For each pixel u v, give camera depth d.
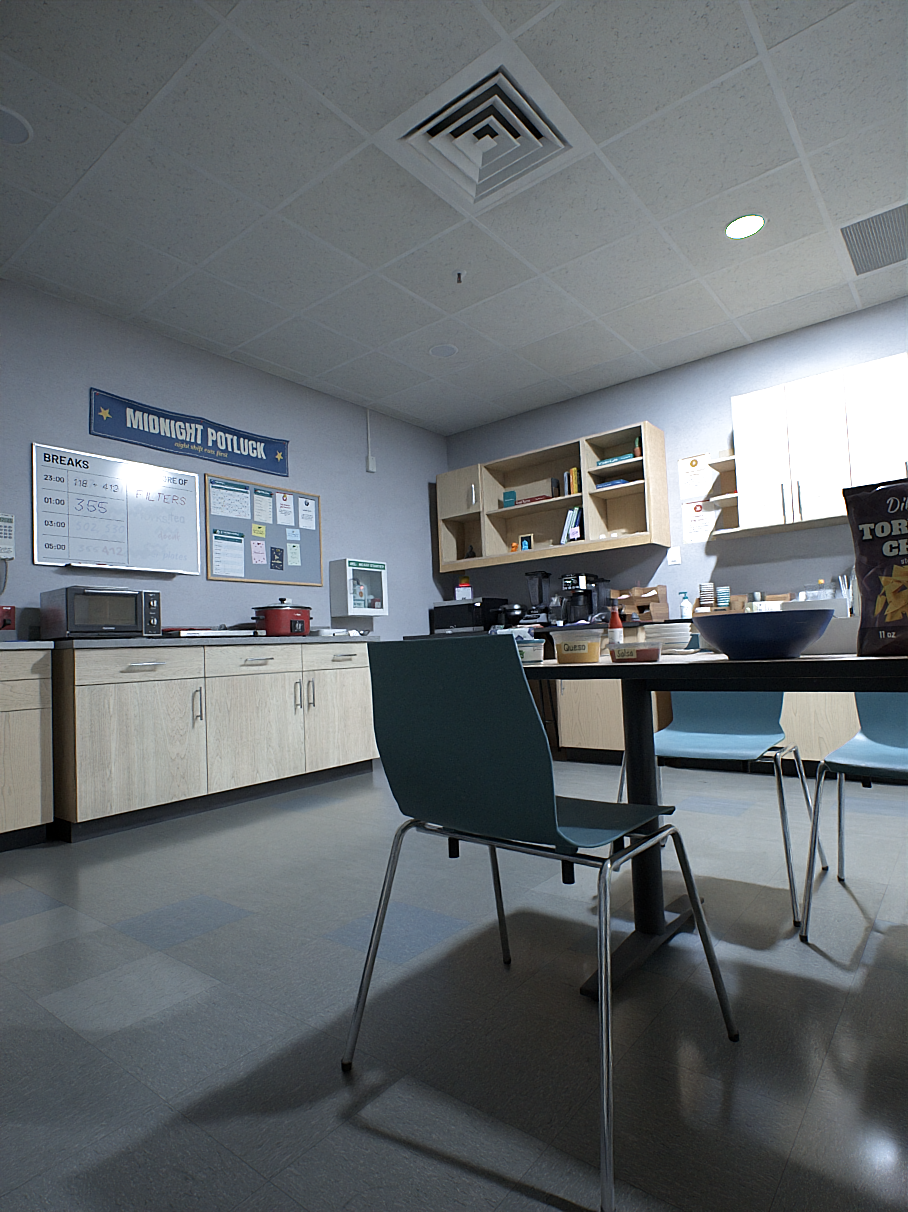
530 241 3.135
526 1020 1.386
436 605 5.483
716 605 4.370
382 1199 0.948
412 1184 0.973
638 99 2.342
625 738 1.717
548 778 1.014
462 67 2.182
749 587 4.311
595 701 4.272
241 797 3.608
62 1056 1.331
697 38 2.115
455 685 1.085
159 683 3.210
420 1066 1.248
